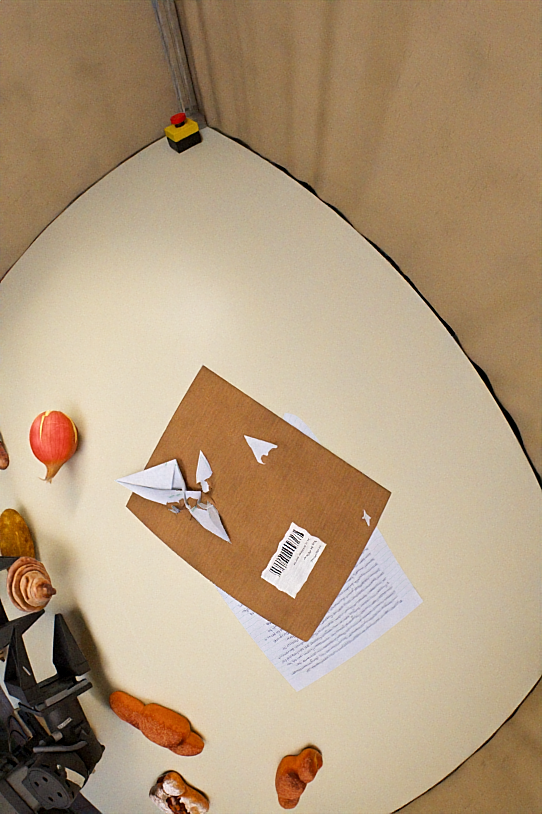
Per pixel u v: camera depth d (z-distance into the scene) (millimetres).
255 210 407
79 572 289
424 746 205
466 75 102
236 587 284
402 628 265
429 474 308
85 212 446
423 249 308
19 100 171
